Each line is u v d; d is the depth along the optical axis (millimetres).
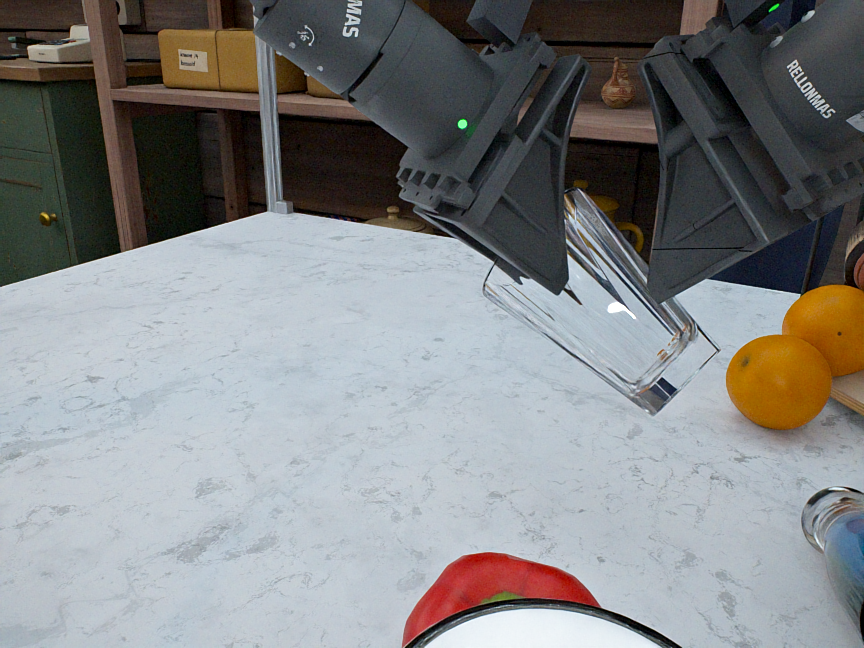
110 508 440
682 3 1348
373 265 906
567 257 401
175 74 1561
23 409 551
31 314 733
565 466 491
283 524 429
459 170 348
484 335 702
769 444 523
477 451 507
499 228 378
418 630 271
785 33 318
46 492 454
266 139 1120
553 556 406
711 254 348
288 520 432
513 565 295
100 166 1752
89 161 1723
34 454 494
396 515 438
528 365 640
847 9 288
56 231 1745
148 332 695
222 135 1904
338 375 615
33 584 379
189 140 1982
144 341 675
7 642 343
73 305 758
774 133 308
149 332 695
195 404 563
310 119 1863
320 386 596
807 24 305
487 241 360
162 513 436
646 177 1479
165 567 393
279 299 786
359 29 323
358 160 1790
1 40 2260
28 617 358
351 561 400
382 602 371
